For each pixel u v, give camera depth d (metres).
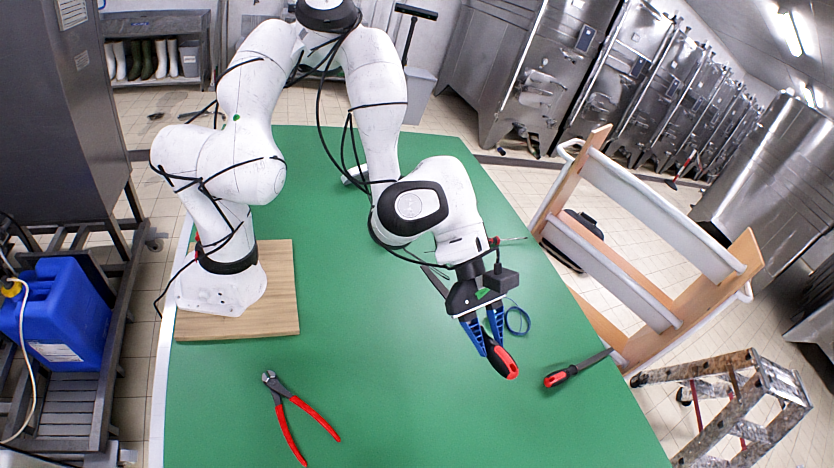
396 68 0.536
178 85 2.870
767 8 2.258
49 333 0.680
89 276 0.940
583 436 0.636
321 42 0.524
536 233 1.473
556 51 2.644
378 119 0.555
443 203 0.509
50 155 0.745
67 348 0.753
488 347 0.534
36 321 0.625
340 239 0.918
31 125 0.654
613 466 0.585
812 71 2.797
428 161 0.539
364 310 0.770
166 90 2.739
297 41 0.531
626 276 1.204
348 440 0.541
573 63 2.620
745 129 4.945
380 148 0.613
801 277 4.096
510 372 0.492
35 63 0.556
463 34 3.388
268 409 0.542
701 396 1.372
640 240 2.866
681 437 1.356
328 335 0.696
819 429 1.496
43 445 0.582
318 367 0.635
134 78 2.509
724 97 3.918
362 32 0.530
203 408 0.500
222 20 2.703
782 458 1.277
